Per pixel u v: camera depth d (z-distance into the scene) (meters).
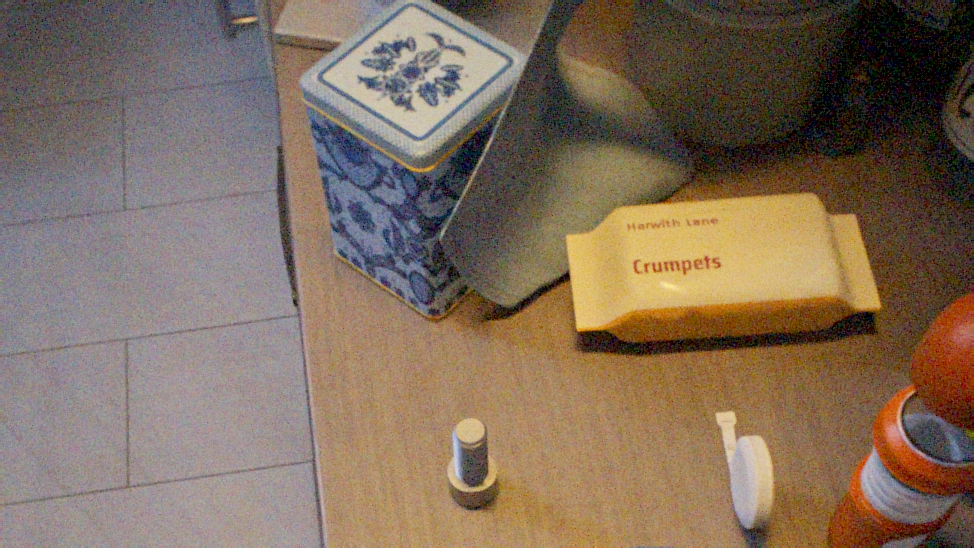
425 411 0.693
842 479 0.656
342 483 0.671
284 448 1.759
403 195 0.635
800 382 0.689
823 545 0.637
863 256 0.702
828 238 0.675
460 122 0.606
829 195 0.757
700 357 0.701
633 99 0.757
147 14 2.251
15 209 2.023
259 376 1.826
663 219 0.689
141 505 1.723
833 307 0.671
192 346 1.861
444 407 0.693
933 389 0.467
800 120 0.777
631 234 0.684
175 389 1.822
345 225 0.712
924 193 0.753
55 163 2.071
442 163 0.613
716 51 0.711
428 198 0.626
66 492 1.740
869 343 0.700
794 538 0.640
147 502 1.725
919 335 0.700
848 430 0.671
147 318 1.893
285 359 1.840
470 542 0.649
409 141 0.601
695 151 0.782
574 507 0.656
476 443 0.605
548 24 0.610
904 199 0.752
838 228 0.713
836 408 0.679
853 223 0.715
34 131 2.112
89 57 2.200
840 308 0.673
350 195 0.679
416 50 0.633
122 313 1.900
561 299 0.728
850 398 0.682
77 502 1.731
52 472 1.759
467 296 0.732
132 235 1.981
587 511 0.654
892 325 0.705
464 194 0.611
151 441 1.777
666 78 0.753
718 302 0.665
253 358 1.844
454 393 0.698
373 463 0.677
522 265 0.712
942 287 0.717
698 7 0.685
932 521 0.557
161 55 2.194
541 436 0.680
